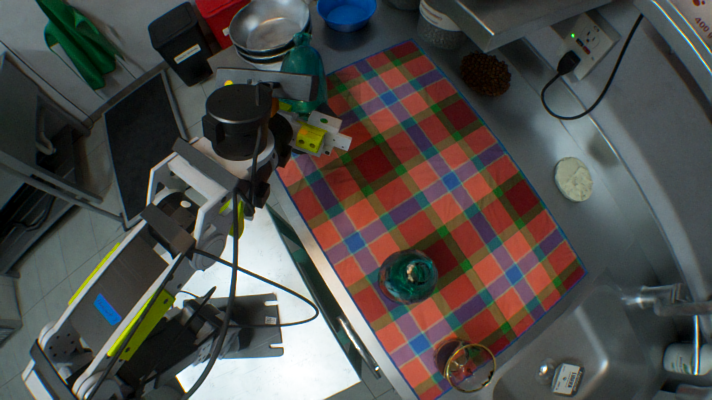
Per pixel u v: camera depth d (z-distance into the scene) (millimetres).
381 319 506
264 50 547
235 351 508
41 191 1301
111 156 1507
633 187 500
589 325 621
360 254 537
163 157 1498
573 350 614
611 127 504
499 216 555
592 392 559
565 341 622
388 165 581
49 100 1207
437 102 621
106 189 1508
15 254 1182
